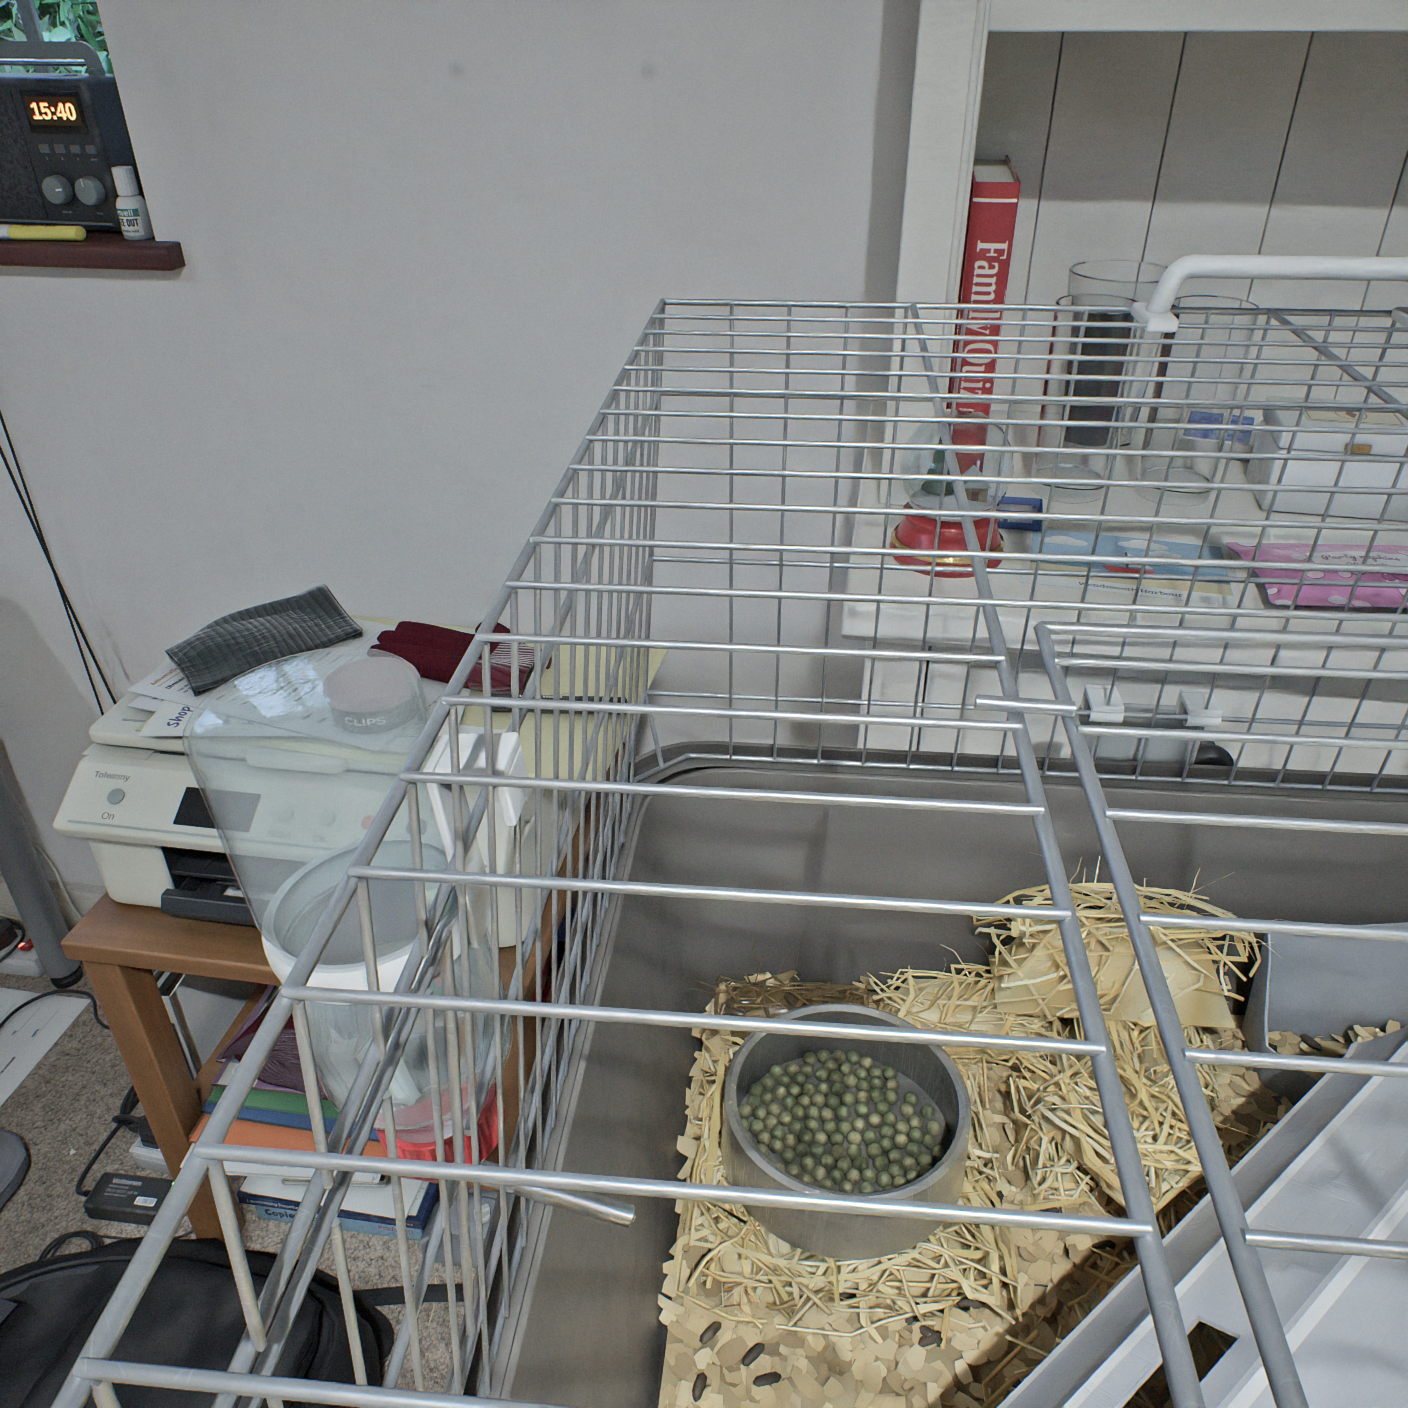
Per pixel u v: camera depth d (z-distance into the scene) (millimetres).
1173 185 998
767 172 1074
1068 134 990
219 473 1346
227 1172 1211
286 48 1086
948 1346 559
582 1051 530
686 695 700
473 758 298
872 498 935
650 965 648
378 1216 1344
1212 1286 434
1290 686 794
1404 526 315
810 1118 611
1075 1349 447
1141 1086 591
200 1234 1354
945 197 796
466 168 1117
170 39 1098
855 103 1031
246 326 1242
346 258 1184
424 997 170
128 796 1062
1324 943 679
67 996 1717
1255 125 964
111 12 1094
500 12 1039
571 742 416
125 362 1289
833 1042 650
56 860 1759
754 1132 607
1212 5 731
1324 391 1067
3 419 1321
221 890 1130
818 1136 600
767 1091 625
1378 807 688
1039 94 978
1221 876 711
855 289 1117
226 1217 155
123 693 1554
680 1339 560
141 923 1113
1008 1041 162
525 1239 444
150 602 1464
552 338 1193
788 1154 591
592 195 1110
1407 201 975
